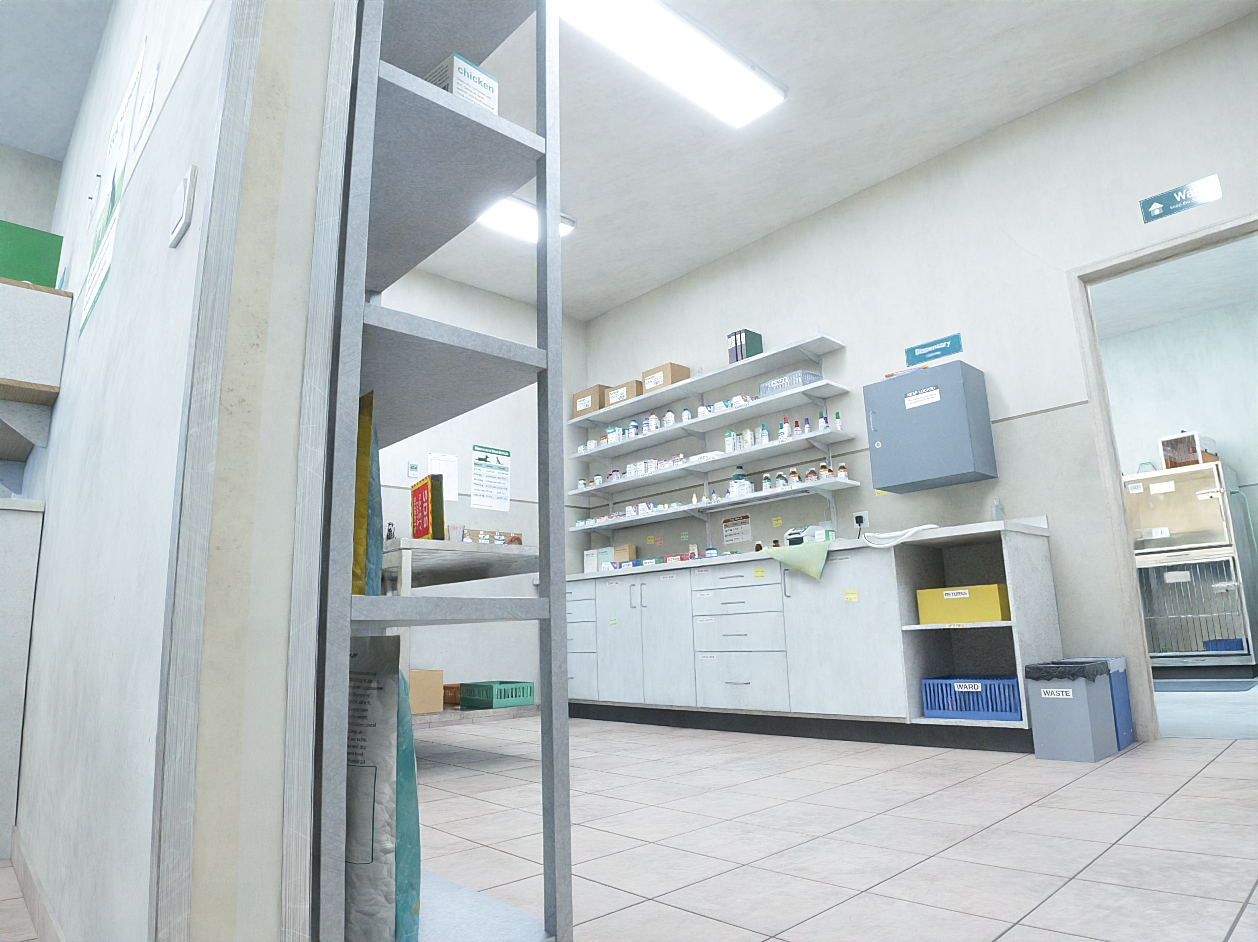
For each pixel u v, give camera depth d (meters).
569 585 4.957
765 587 3.825
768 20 3.017
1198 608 5.872
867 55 3.220
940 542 3.388
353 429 0.954
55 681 1.425
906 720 3.203
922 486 3.675
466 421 5.076
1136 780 2.287
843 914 1.366
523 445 5.363
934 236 3.908
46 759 1.429
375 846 0.987
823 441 4.166
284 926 0.775
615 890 1.554
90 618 1.165
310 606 0.858
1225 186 2.962
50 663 1.515
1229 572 5.746
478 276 5.163
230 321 0.853
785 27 3.056
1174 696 4.390
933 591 3.272
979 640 3.490
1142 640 3.076
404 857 1.003
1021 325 3.529
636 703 4.435
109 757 0.941
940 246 3.877
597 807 2.324
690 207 4.402
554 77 1.317
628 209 4.402
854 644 3.426
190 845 0.732
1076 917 1.271
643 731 4.089
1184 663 5.356
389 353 1.103
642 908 1.445
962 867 1.589
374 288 1.740
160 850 0.713
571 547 5.492
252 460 0.844
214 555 0.800
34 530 1.931
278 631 0.831
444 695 3.441
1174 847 1.605
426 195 1.378
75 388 1.720
